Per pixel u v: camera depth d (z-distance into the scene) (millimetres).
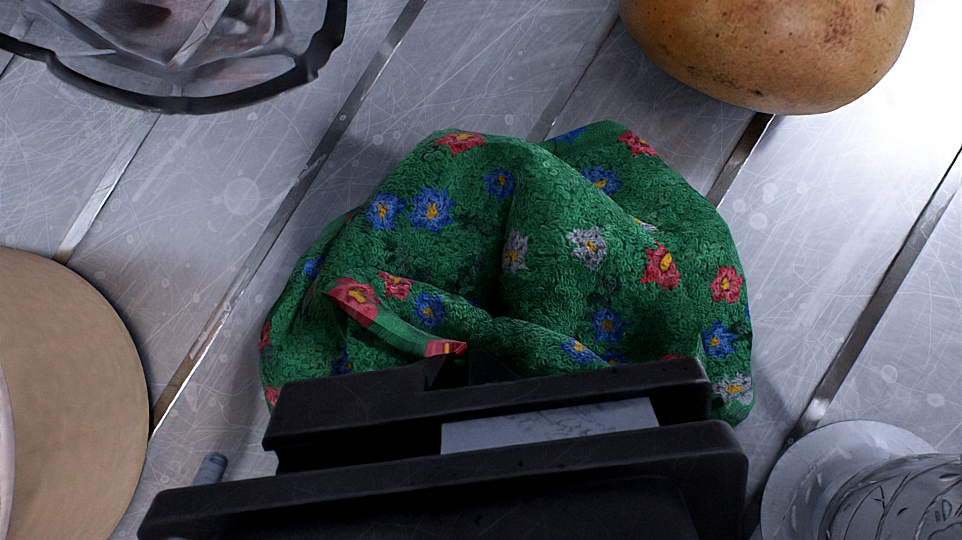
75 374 186
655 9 177
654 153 201
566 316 177
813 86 173
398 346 176
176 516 105
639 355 173
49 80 238
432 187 182
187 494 109
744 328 193
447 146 179
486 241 189
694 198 195
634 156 201
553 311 176
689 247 185
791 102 180
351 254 187
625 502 99
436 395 122
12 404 158
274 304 202
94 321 208
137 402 215
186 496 109
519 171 174
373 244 187
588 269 171
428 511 103
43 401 169
